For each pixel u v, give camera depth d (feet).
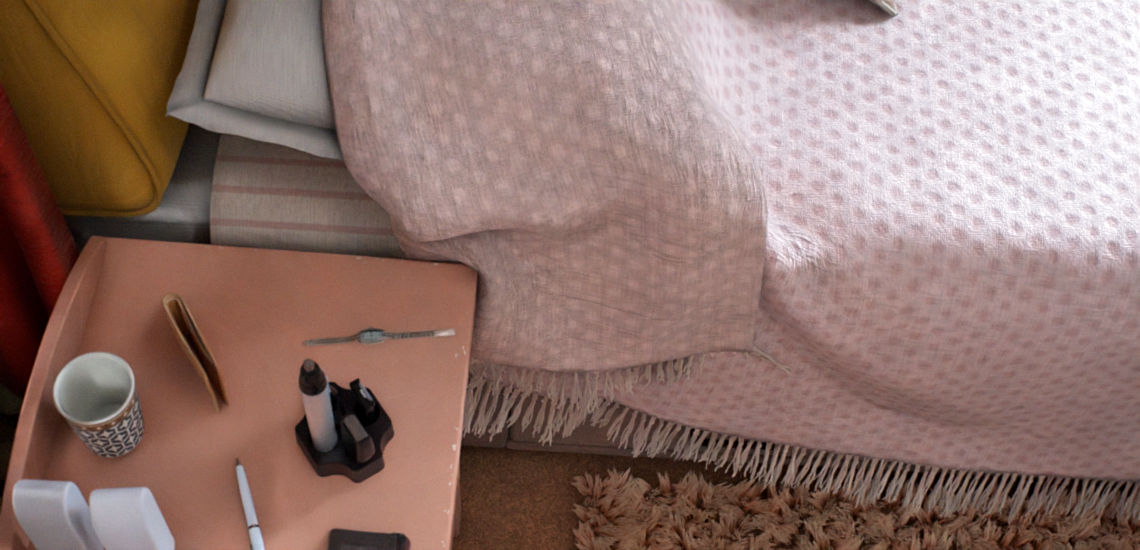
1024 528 6.917
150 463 4.757
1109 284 5.372
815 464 6.509
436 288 5.176
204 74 4.867
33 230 4.654
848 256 5.329
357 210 5.326
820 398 6.100
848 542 6.868
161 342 5.001
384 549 4.608
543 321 5.477
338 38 4.800
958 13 5.908
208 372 4.815
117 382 4.707
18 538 4.479
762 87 5.620
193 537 4.627
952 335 5.535
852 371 5.768
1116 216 5.396
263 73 4.823
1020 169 5.485
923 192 5.407
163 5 4.977
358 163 4.897
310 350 5.015
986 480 6.618
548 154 4.973
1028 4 5.961
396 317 5.103
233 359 4.980
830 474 7.142
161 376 4.931
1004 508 6.993
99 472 4.729
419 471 4.794
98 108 4.802
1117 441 6.317
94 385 4.705
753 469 6.544
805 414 6.192
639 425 6.342
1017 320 5.465
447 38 4.885
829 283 5.371
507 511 6.952
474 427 6.222
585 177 4.990
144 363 4.954
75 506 4.270
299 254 5.223
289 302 5.114
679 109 4.968
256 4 4.855
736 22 5.734
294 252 5.226
